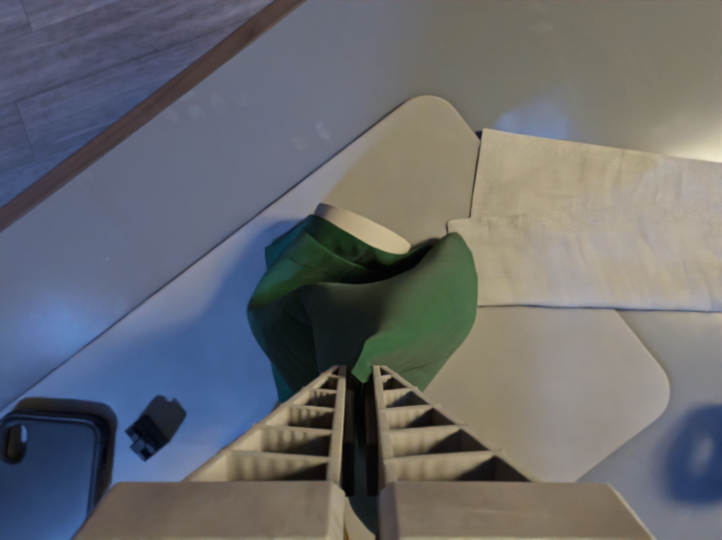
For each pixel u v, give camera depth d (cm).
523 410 38.3
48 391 39.1
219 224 39.8
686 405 38.6
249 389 38.8
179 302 39.2
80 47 129.1
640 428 38.1
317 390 9.8
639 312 38.9
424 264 23.9
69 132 128.4
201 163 40.0
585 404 38.2
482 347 38.6
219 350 39.0
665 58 39.5
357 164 39.3
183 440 38.8
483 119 39.7
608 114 39.5
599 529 5.1
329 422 8.8
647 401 38.1
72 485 37.6
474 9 40.0
